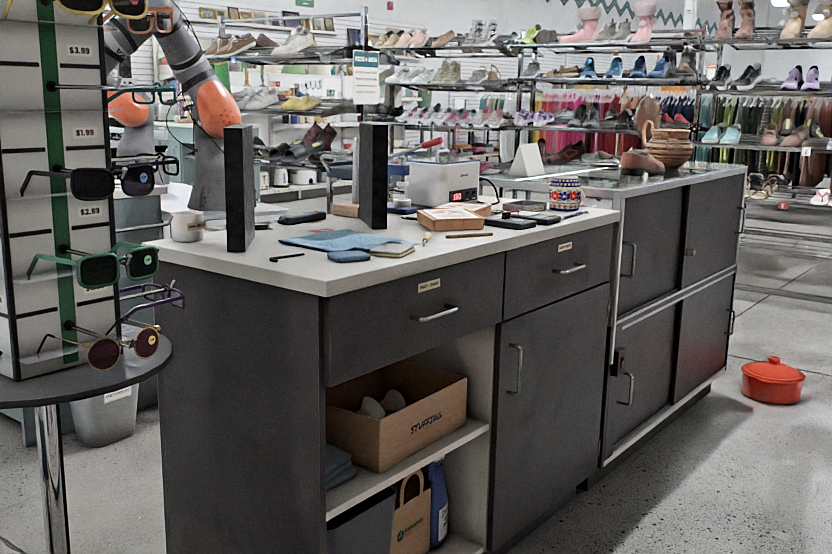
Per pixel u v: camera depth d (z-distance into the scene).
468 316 1.826
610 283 2.441
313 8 13.214
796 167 6.405
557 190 2.319
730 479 2.730
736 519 2.472
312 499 1.553
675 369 3.014
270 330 1.550
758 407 3.371
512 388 2.036
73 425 2.990
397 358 1.640
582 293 2.274
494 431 2.010
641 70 5.178
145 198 3.090
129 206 3.041
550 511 2.454
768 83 4.850
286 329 1.522
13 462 2.748
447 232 1.939
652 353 2.842
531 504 2.214
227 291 1.609
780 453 2.938
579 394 2.356
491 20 5.881
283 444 1.579
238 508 1.699
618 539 2.347
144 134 3.877
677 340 2.992
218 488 1.731
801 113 6.354
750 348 4.163
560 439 2.299
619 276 2.435
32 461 2.758
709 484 2.692
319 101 4.599
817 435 3.102
